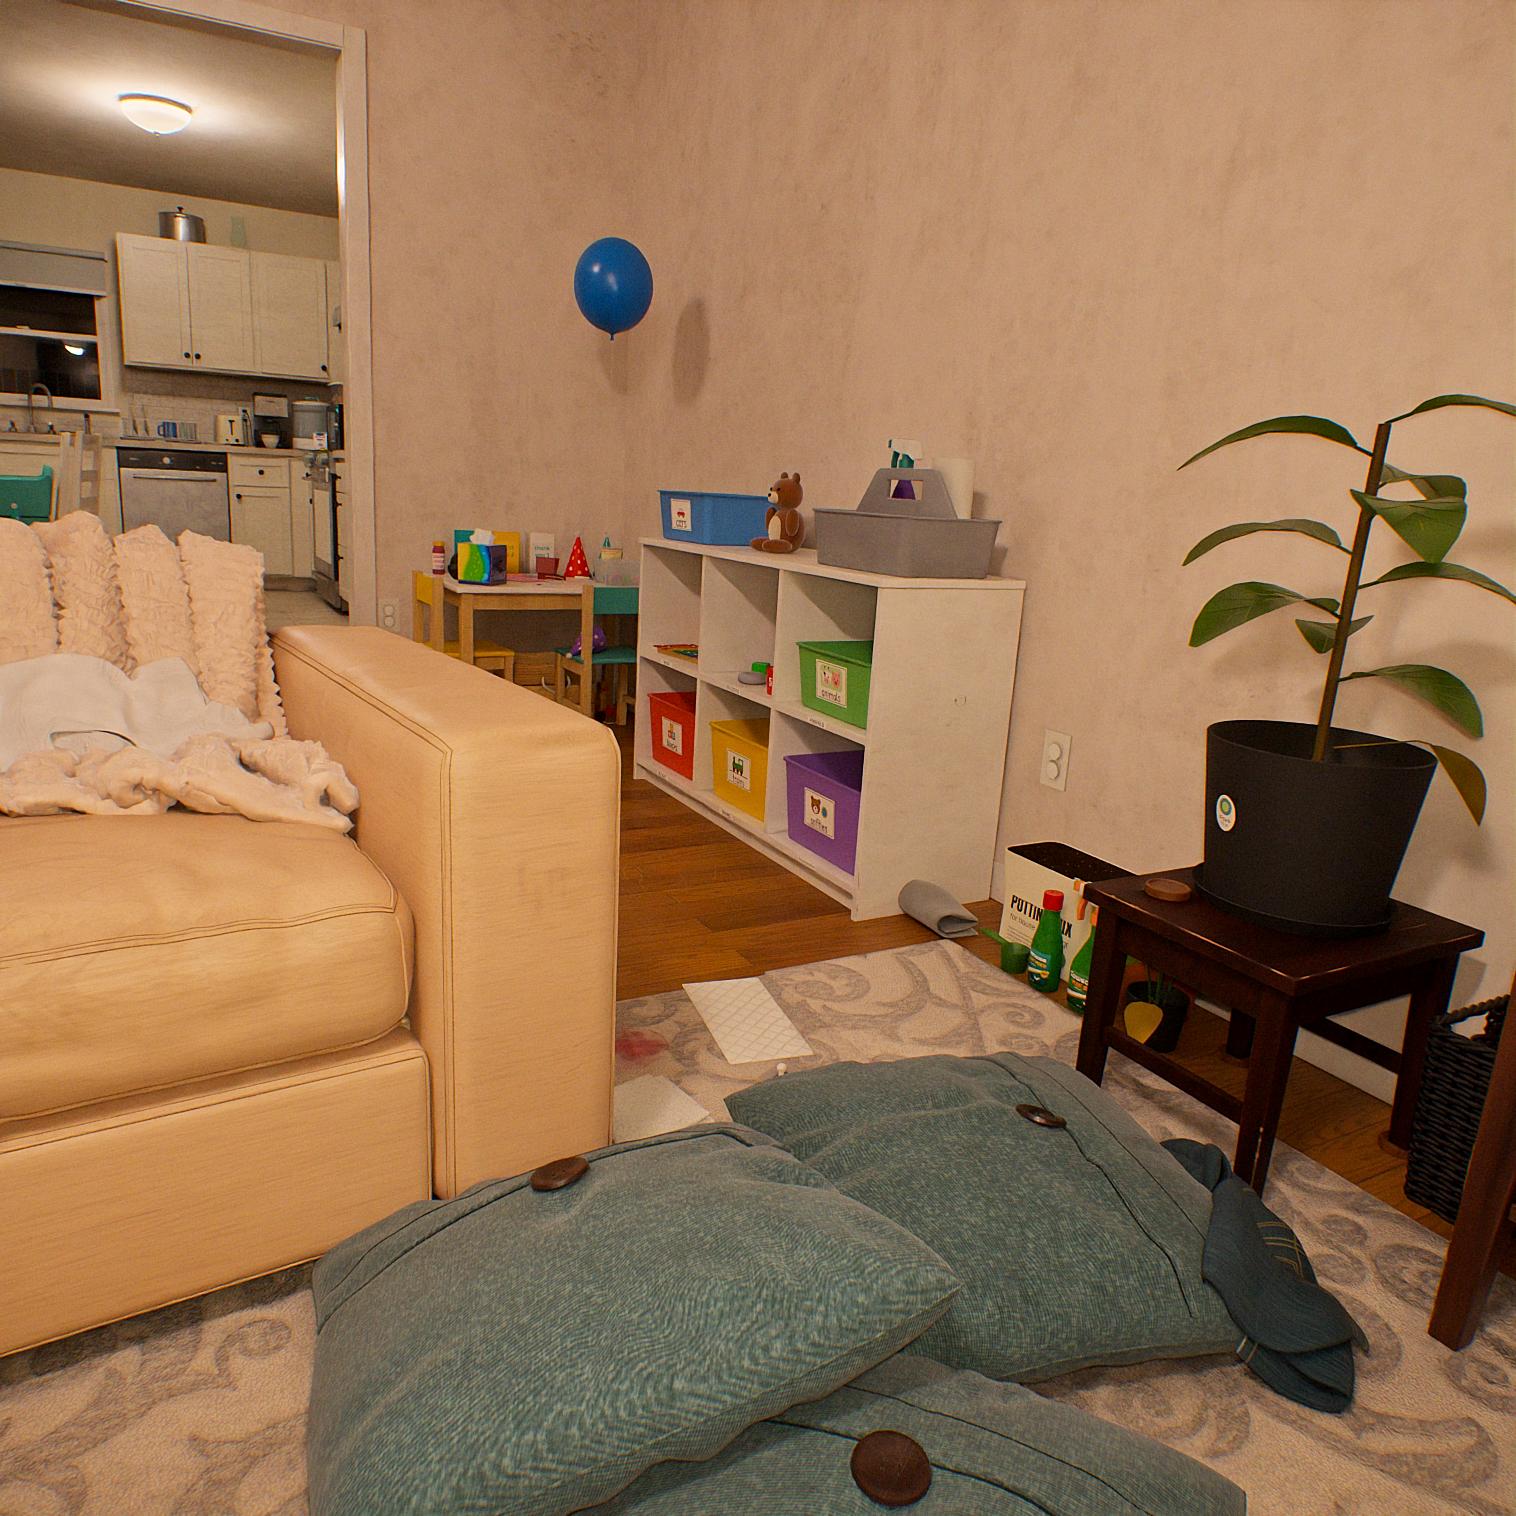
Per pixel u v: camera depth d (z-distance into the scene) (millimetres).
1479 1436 1064
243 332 7095
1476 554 1534
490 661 3658
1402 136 1582
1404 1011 1667
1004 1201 1144
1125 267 2036
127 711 1453
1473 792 1482
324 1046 1095
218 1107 1050
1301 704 1784
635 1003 1854
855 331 2794
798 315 3022
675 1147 1104
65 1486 926
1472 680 1550
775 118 3058
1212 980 1423
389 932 1107
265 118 5344
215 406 7392
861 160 2724
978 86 2343
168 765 1254
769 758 2566
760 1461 836
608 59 3778
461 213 3672
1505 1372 1147
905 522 2132
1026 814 2364
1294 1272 1198
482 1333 854
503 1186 1099
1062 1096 1339
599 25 3738
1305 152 1713
